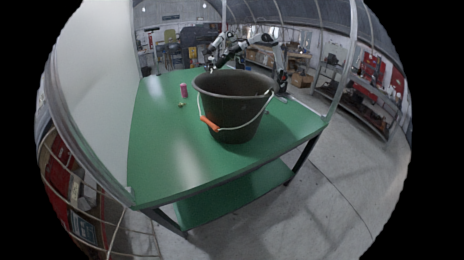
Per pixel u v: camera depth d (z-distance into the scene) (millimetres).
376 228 453
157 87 1062
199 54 7023
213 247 757
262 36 688
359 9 1553
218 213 776
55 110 109
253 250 732
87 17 168
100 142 294
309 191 1085
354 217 750
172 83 1123
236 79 618
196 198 854
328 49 4042
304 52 3264
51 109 99
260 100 414
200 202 832
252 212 978
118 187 273
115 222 781
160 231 815
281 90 895
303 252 653
